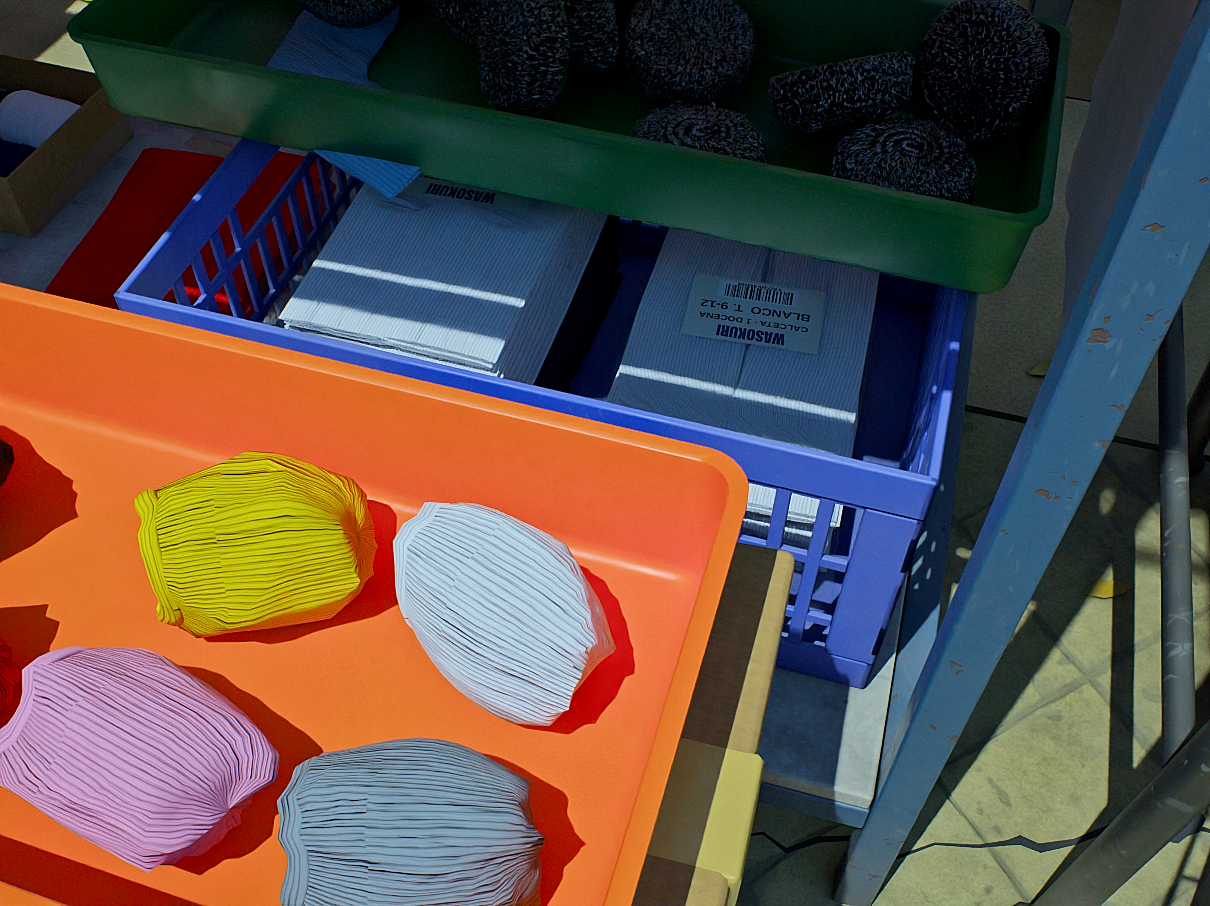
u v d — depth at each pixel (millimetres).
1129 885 796
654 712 413
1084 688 891
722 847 386
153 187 954
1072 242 723
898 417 841
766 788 692
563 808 392
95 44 689
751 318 796
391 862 332
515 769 400
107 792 345
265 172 935
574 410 595
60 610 439
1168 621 664
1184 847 812
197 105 709
